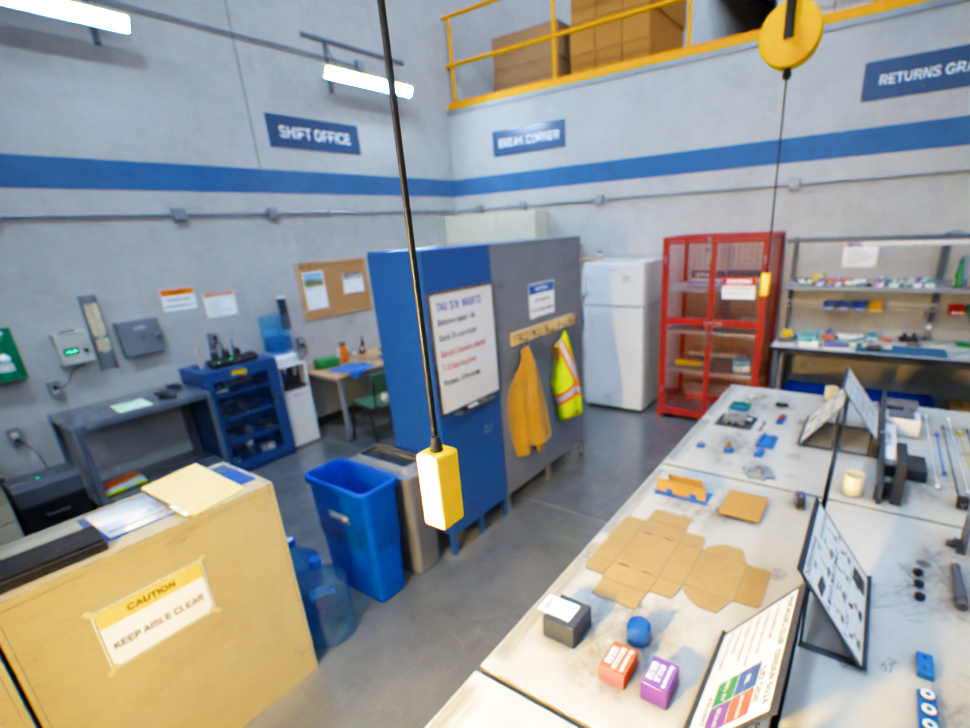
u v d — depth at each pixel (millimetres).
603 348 5710
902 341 4585
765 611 1414
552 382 4087
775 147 4871
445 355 3008
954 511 2102
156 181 4248
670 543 1990
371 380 4883
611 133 5694
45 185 3696
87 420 3678
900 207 4490
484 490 3555
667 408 5515
